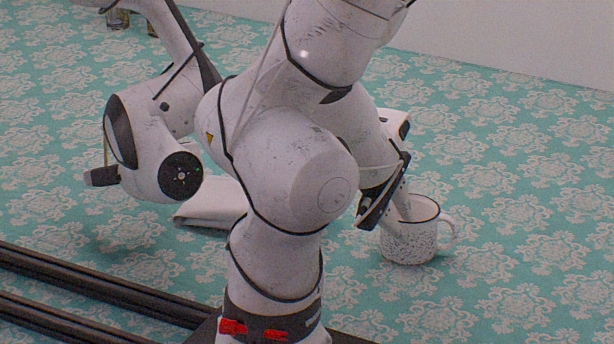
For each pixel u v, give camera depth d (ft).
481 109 8.324
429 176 7.545
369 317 6.299
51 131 8.093
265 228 5.063
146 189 6.307
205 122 5.276
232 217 6.918
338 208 4.901
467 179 7.509
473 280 6.576
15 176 7.581
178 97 6.318
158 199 6.284
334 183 4.842
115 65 8.978
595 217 7.114
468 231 6.999
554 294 6.455
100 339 6.002
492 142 7.917
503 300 6.414
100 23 9.658
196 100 6.342
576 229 7.004
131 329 6.226
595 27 8.427
